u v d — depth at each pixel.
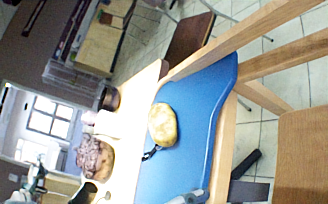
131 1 5.371
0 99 3.980
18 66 4.246
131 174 0.558
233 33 0.285
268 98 0.403
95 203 0.767
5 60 4.082
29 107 8.229
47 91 4.553
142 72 0.734
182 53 1.167
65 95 4.766
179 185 0.344
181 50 1.189
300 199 0.324
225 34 0.303
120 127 0.675
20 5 4.366
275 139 0.983
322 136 0.328
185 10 2.439
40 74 4.513
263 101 0.420
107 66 4.774
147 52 3.150
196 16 1.158
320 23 0.881
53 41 4.768
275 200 0.372
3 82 3.998
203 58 0.358
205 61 0.366
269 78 1.130
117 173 0.651
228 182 0.320
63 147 8.547
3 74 4.028
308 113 0.371
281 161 0.394
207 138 0.324
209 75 0.369
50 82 4.618
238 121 1.248
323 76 0.825
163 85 0.519
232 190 0.338
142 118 0.609
